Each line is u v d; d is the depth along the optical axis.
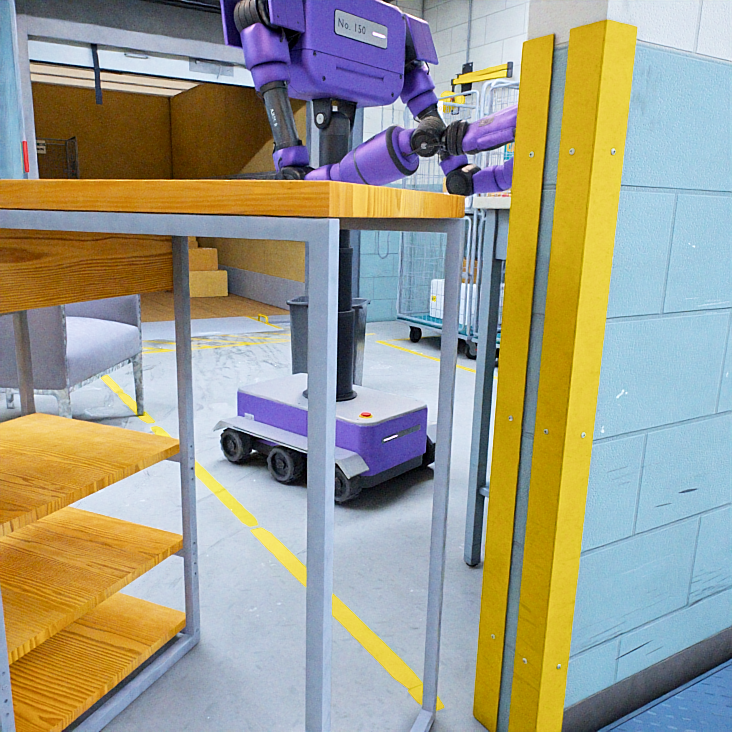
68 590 1.269
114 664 1.358
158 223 0.752
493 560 1.233
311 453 0.730
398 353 4.750
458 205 1.071
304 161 2.074
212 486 2.401
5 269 1.002
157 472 2.516
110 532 1.498
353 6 2.174
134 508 2.211
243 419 2.603
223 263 8.060
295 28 1.982
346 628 1.602
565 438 1.060
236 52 5.352
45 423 1.532
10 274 1.011
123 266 1.221
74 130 8.651
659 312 1.123
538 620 1.150
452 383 1.158
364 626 1.611
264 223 0.698
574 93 0.982
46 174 7.926
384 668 1.465
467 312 4.809
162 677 1.420
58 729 1.203
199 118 8.276
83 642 1.424
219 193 0.714
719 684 1.365
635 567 1.242
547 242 1.058
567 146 1.002
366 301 3.559
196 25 5.158
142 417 3.166
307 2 2.037
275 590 1.755
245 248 7.448
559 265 1.037
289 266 6.566
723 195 1.147
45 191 0.810
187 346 1.378
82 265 1.135
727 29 1.064
